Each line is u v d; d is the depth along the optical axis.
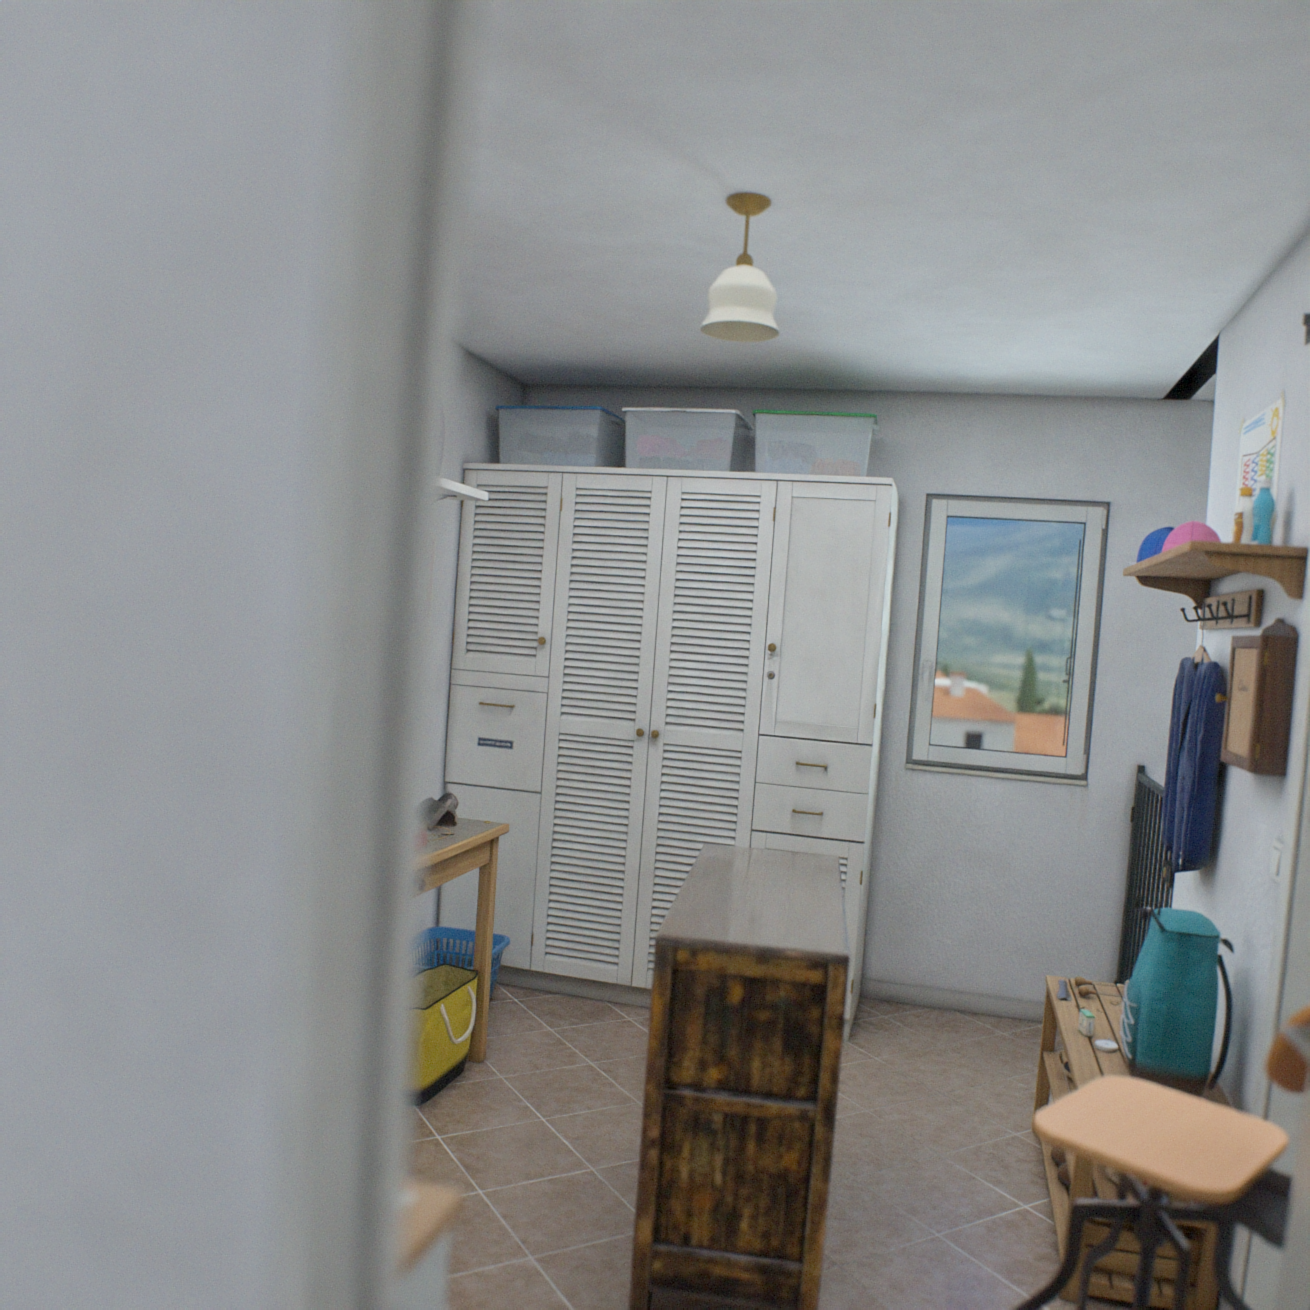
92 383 0.592
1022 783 4.306
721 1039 2.193
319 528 0.557
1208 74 1.786
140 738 0.587
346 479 0.558
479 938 3.529
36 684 0.605
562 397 4.757
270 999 0.570
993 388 4.209
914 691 4.435
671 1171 2.215
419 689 0.655
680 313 3.510
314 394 0.556
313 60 0.554
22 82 0.602
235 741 0.572
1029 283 2.949
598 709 4.170
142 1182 0.594
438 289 0.613
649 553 4.097
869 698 3.903
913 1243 2.630
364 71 0.547
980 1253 2.599
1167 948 2.414
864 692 3.907
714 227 2.718
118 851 0.592
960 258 2.801
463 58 0.616
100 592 0.592
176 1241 0.589
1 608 0.610
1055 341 3.489
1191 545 2.326
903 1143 3.170
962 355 3.760
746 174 2.378
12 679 0.609
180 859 0.582
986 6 1.654
